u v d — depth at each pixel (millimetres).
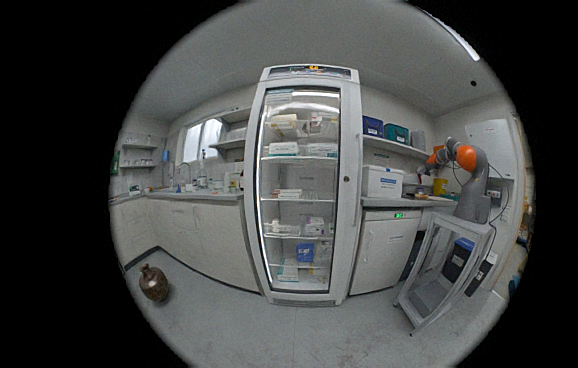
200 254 611
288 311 654
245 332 361
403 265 772
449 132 925
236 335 305
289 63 692
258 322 486
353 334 459
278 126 624
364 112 1097
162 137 643
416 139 1029
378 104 1084
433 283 549
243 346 243
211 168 1042
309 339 427
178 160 974
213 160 1029
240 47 292
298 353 307
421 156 1113
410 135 1179
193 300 368
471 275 266
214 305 458
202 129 1016
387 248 715
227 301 564
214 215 576
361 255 702
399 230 699
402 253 742
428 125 1167
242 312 523
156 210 444
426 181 1258
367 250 699
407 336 315
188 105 680
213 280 712
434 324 292
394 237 703
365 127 911
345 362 240
